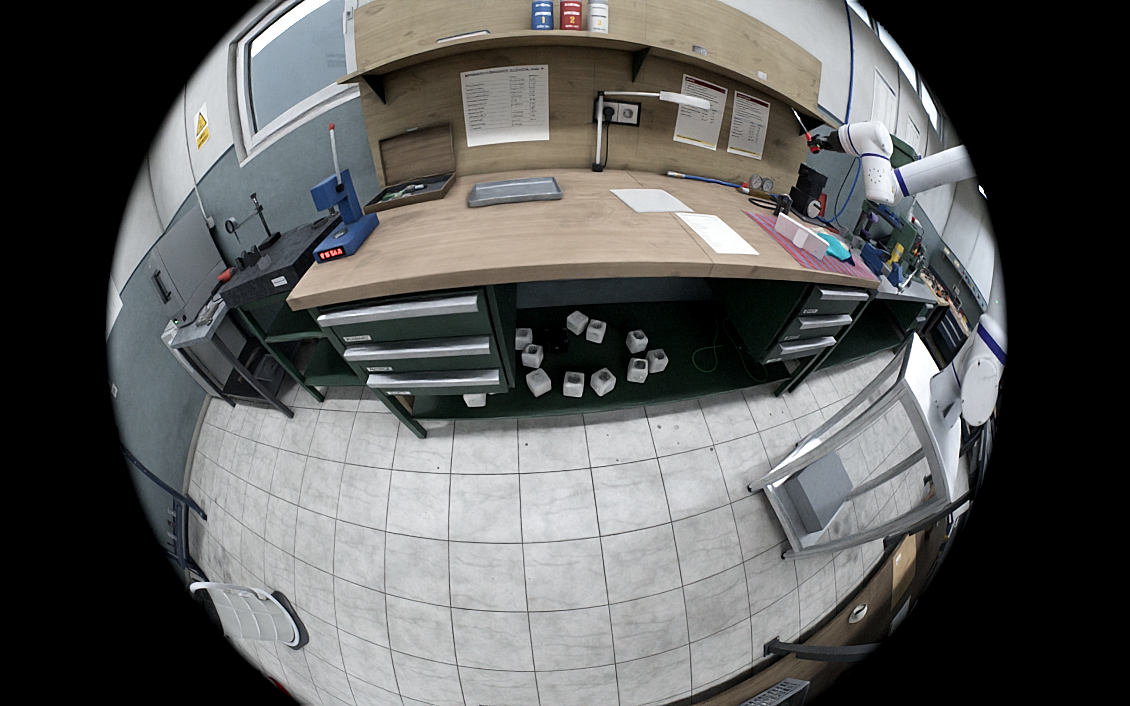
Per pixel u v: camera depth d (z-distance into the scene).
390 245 0.577
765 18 0.324
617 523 0.924
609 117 0.778
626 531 0.898
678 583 0.721
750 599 0.589
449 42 0.431
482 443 1.159
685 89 0.689
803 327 0.698
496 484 1.037
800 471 0.772
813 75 0.450
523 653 0.541
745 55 0.510
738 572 0.698
